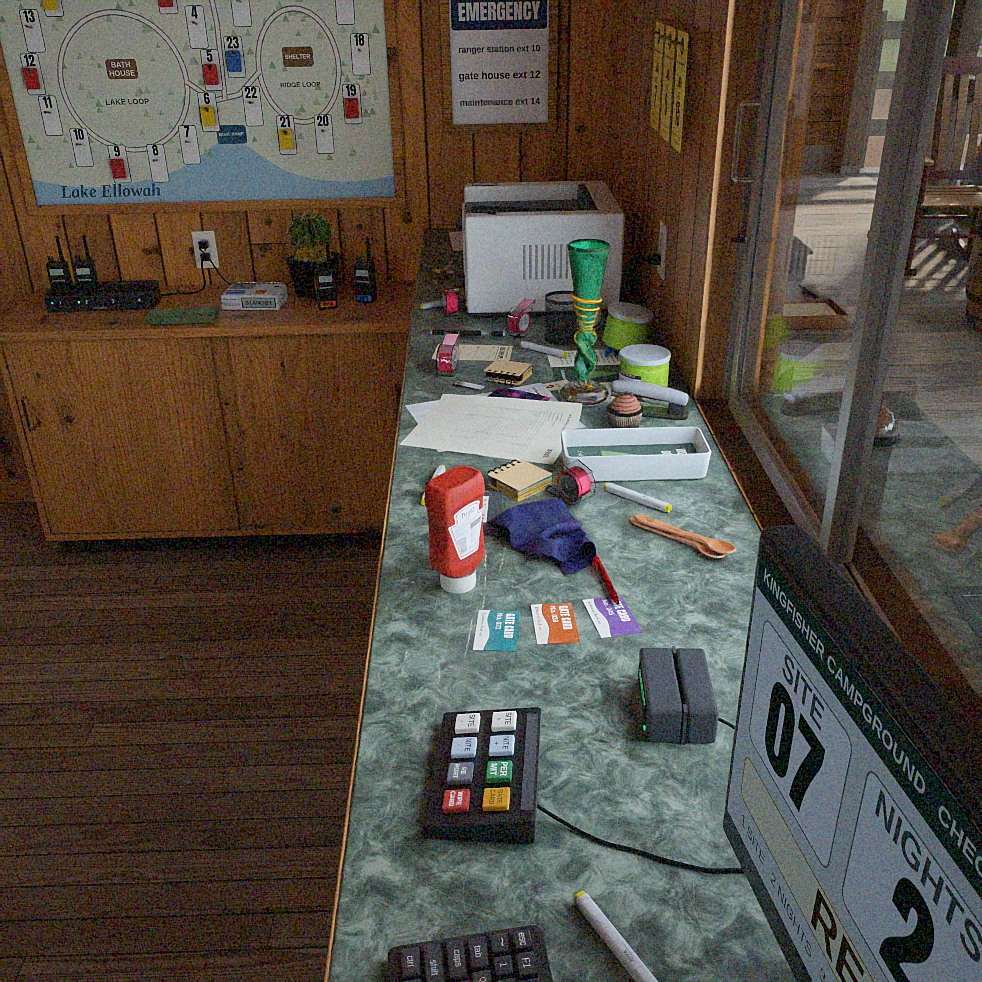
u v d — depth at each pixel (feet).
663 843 3.229
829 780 2.172
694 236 6.207
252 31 9.316
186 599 9.820
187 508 10.261
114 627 9.435
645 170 7.843
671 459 5.309
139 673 8.830
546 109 9.701
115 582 10.106
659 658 3.818
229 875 6.891
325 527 10.404
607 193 8.019
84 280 9.707
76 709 8.426
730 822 2.822
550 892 3.071
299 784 7.627
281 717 8.293
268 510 10.377
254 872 6.910
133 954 6.363
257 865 6.962
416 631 4.248
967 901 1.697
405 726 3.733
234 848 7.097
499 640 4.176
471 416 6.155
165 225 10.185
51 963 6.316
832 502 4.426
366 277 9.689
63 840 7.188
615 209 7.565
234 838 7.176
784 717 2.377
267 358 9.590
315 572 10.203
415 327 7.612
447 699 3.862
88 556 10.548
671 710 3.563
